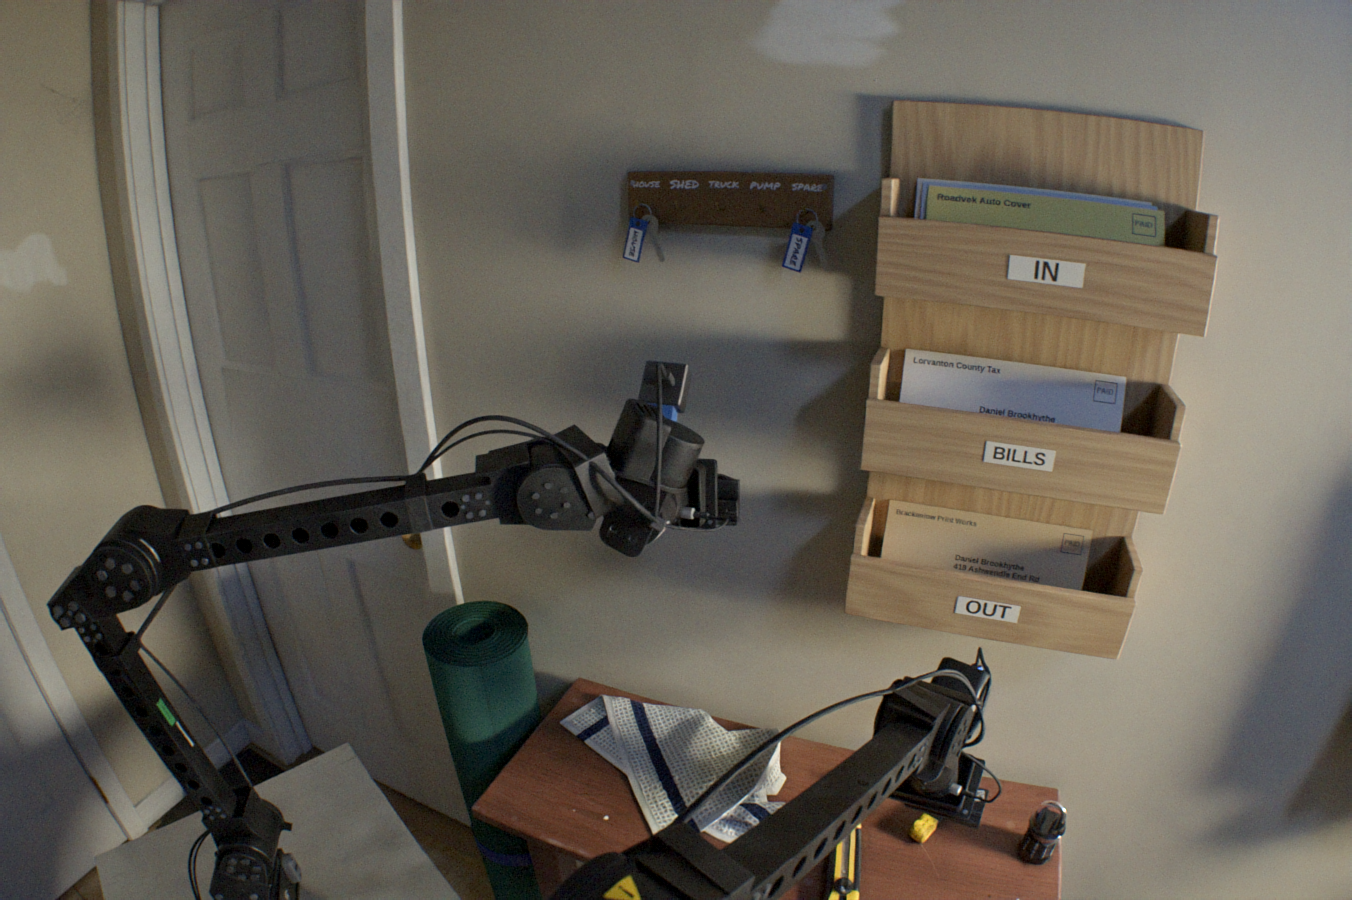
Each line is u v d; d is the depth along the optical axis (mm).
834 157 714
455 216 918
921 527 797
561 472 578
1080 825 876
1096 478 629
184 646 1644
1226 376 626
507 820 836
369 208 1078
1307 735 695
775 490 879
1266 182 546
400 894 774
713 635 997
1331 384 576
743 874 316
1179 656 741
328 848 826
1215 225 519
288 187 1144
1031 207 631
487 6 792
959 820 679
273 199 1161
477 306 955
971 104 632
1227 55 520
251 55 1071
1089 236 568
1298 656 675
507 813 846
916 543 800
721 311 824
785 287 785
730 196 757
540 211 867
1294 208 541
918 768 551
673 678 1057
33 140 1078
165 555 519
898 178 675
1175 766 788
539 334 931
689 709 1013
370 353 1192
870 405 695
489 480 589
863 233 731
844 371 793
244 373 1363
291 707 1794
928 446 686
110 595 489
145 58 1143
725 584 957
